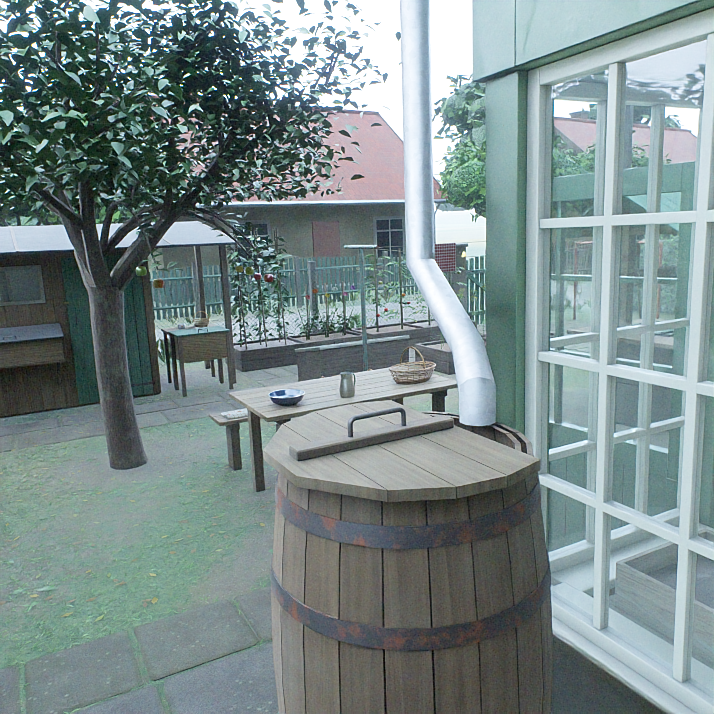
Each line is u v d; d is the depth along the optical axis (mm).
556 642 1635
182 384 7730
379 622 1080
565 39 1377
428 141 1741
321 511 1118
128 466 5393
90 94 3226
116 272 5148
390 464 1141
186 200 4901
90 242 4695
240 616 3228
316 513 1125
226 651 2959
